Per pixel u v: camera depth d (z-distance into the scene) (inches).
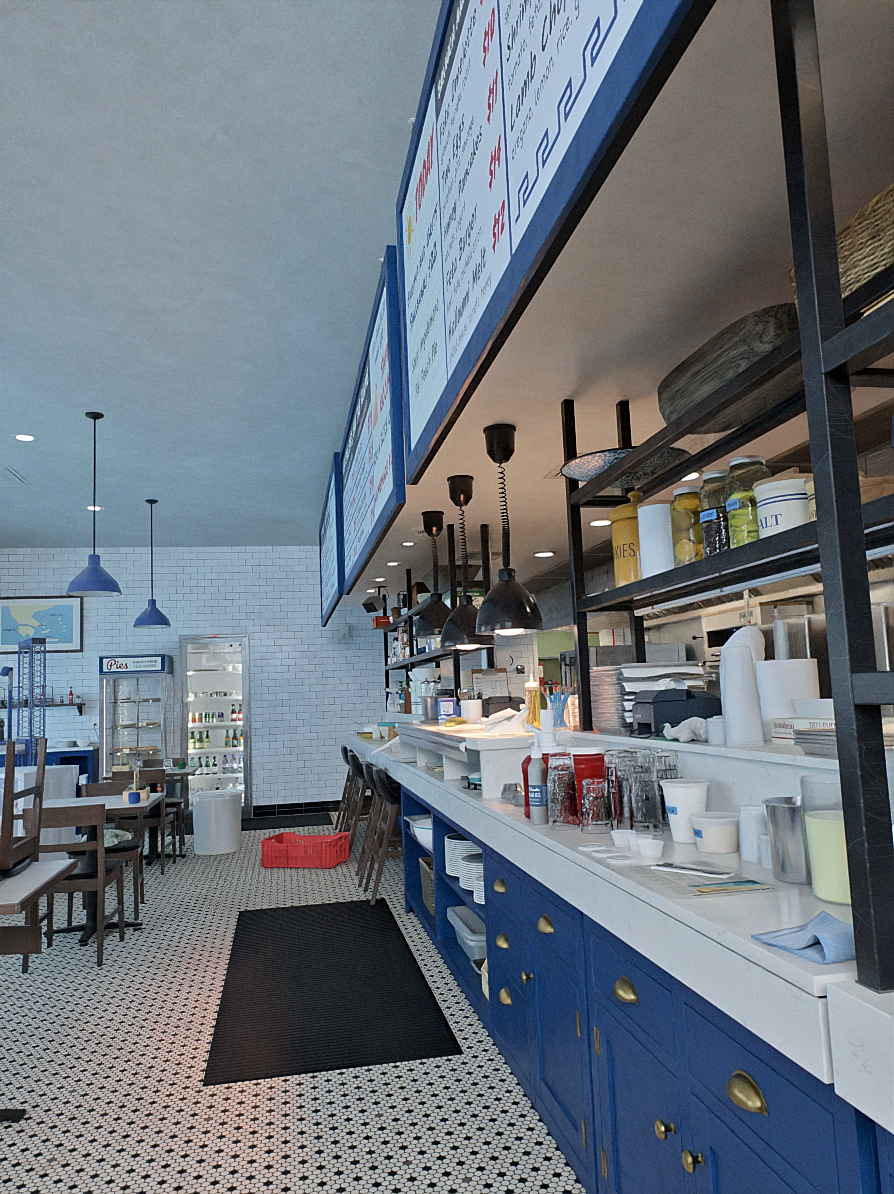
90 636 370.31
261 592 386.17
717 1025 54.70
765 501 77.28
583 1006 79.59
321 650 388.32
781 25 45.22
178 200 119.53
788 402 82.96
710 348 81.24
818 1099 44.36
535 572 305.27
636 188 72.23
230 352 172.11
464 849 148.96
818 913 53.17
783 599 264.29
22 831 226.62
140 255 133.68
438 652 228.02
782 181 72.09
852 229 61.17
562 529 225.17
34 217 122.19
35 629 365.78
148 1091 112.25
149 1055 123.81
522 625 128.18
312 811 379.61
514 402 124.51
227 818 287.87
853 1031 39.07
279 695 382.56
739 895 58.47
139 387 188.93
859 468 161.27
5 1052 127.09
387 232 130.02
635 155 67.73
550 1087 91.33
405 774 184.07
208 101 100.13
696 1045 57.56
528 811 96.49
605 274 87.05
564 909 84.50
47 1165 95.03
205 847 285.64
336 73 96.50
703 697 101.33
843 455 42.15
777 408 84.80
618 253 82.94
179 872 258.21
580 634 120.37
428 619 190.78
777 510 76.20
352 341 169.26
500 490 178.62
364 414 167.98
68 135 105.04
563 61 49.72
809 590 246.99
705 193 73.39
